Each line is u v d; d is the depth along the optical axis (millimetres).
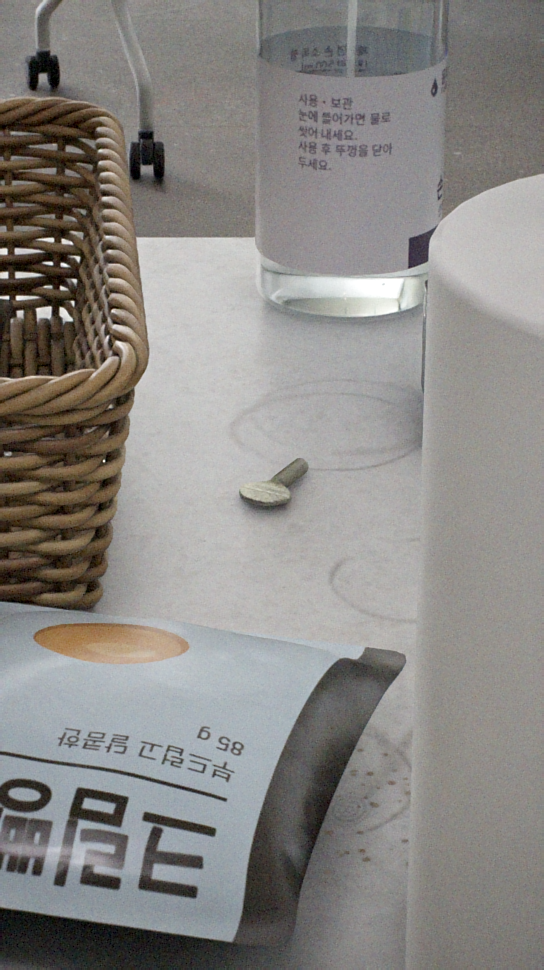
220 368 993
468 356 400
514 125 3791
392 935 652
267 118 1018
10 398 749
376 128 1001
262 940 608
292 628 801
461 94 3935
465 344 400
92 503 782
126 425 783
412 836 458
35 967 639
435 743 436
